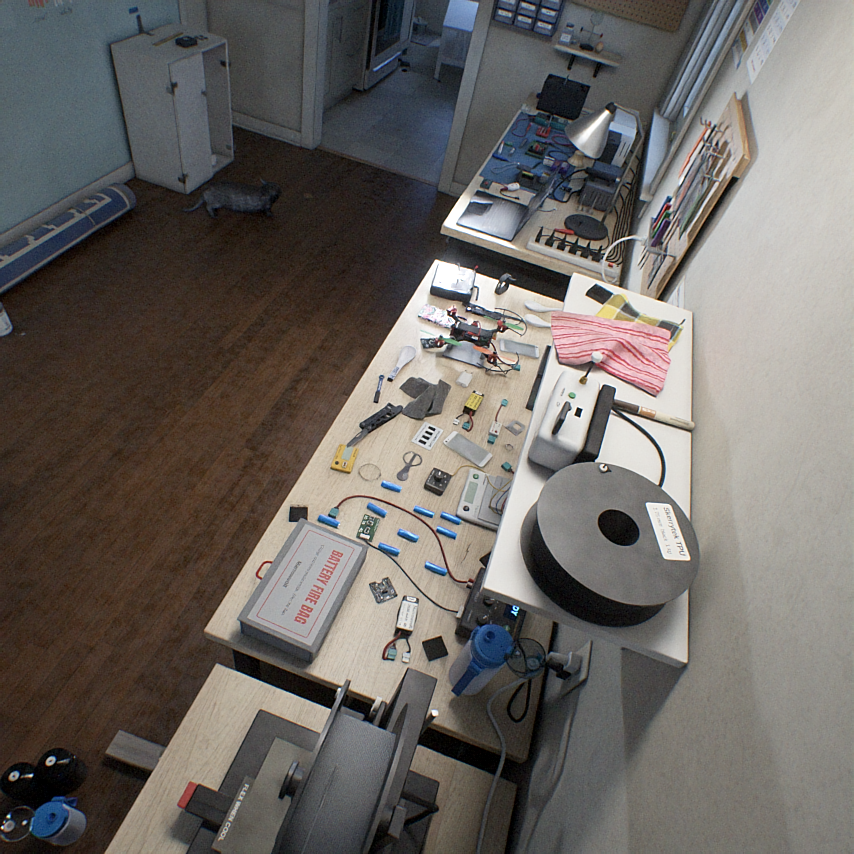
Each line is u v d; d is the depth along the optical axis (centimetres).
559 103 314.2
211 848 89.6
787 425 66.1
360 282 320.0
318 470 141.1
